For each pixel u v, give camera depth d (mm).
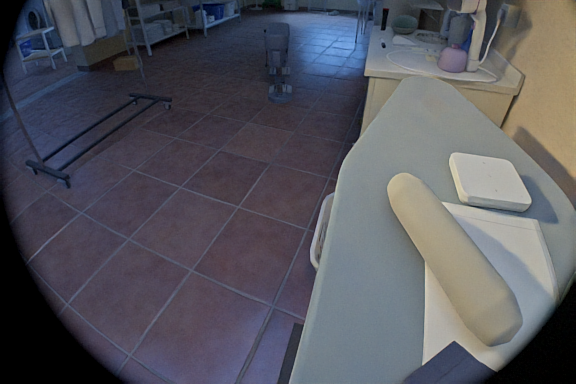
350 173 439
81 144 1987
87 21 1554
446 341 231
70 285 1057
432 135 537
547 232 332
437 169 449
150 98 2425
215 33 5022
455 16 1327
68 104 2576
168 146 1989
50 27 3446
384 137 529
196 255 1253
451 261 252
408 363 218
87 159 1834
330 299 272
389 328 246
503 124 967
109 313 984
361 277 293
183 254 1254
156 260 1217
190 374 833
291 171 1774
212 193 1599
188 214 1462
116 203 1502
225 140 2065
